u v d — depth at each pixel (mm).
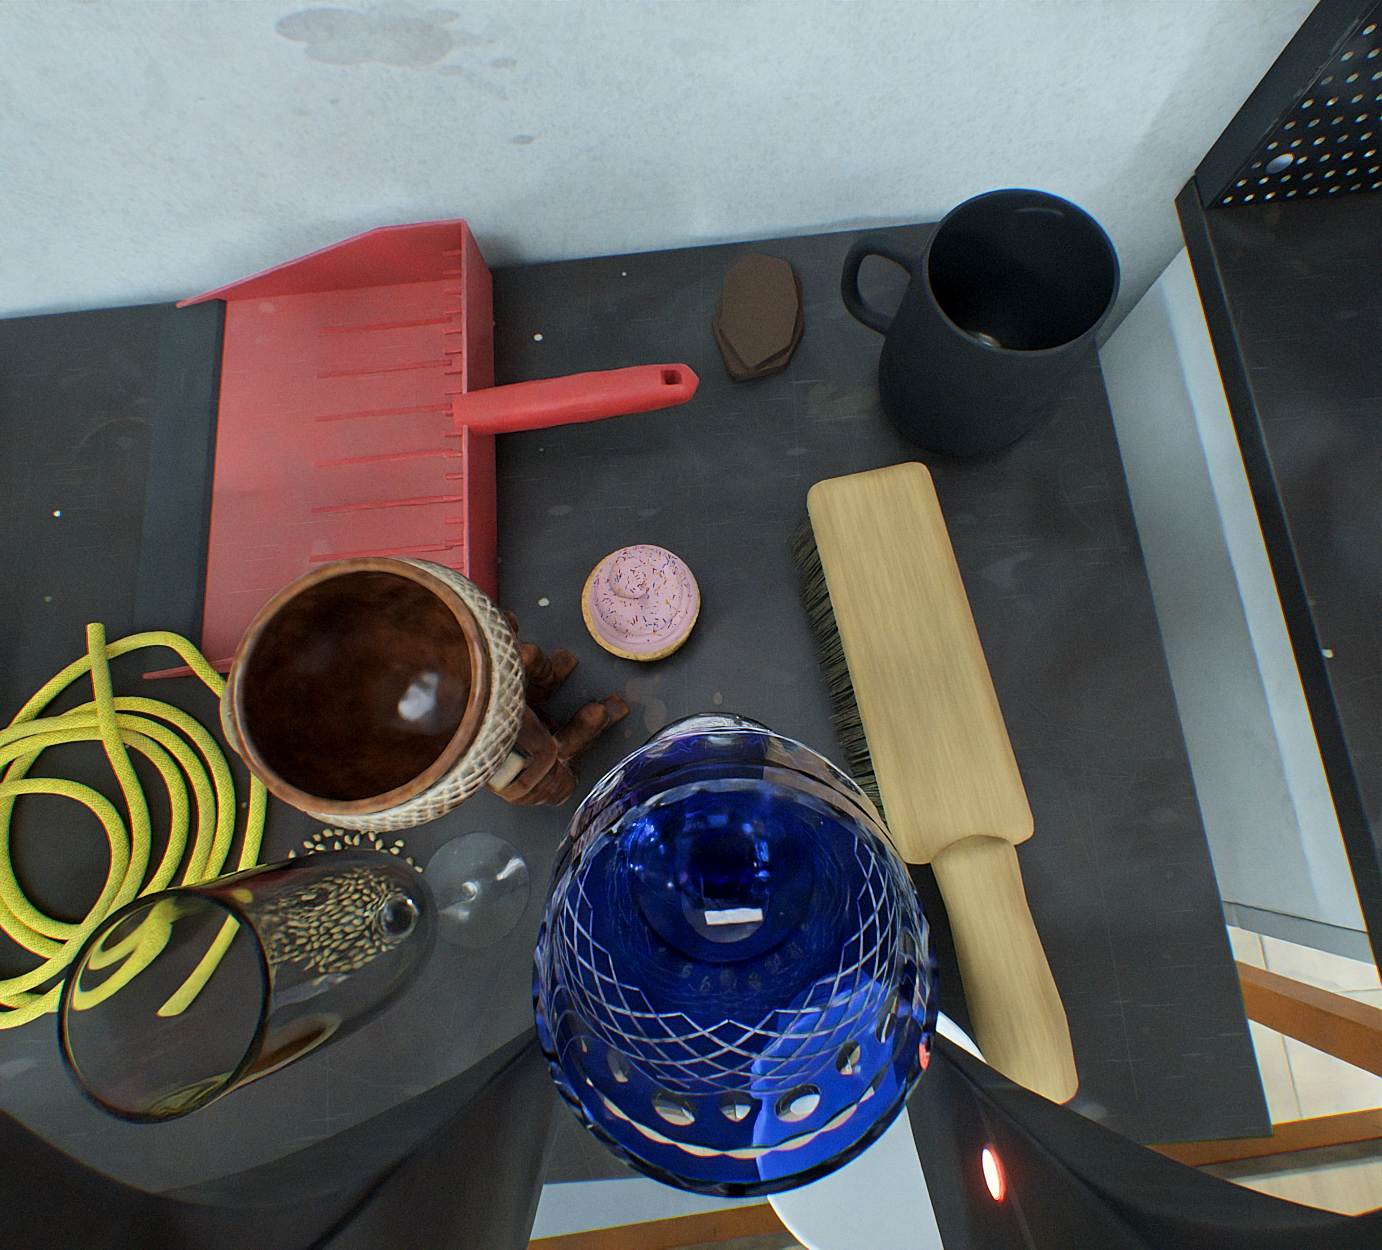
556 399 383
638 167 422
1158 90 401
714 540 421
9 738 399
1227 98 409
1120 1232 63
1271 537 419
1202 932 365
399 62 352
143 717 413
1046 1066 285
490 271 466
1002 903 300
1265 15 365
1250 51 383
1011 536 413
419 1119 84
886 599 340
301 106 370
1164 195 476
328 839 394
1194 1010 357
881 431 430
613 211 452
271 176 408
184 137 381
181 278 477
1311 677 400
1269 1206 61
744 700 400
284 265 440
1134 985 361
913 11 349
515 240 469
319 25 333
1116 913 368
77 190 407
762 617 409
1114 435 423
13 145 377
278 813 398
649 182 433
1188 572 527
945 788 320
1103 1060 355
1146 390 557
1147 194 474
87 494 445
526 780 298
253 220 436
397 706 262
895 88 387
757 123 401
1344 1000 515
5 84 347
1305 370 427
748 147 415
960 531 415
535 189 431
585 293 460
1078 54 377
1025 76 386
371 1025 373
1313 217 448
